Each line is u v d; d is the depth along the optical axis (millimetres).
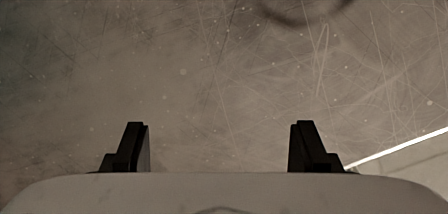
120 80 303
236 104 301
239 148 311
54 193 133
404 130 296
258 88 296
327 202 122
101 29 292
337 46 282
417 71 282
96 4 287
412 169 1214
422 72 282
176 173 138
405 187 128
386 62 282
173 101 304
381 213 118
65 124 318
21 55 303
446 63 279
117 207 124
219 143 312
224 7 280
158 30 289
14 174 336
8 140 326
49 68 304
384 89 288
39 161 330
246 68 292
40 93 311
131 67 299
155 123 311
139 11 286
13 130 323
